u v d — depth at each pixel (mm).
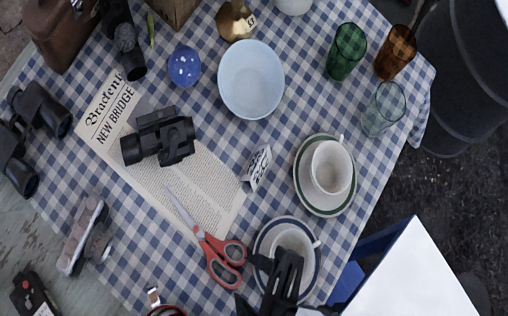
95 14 856
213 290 803
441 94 1489
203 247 808
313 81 926
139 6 914
